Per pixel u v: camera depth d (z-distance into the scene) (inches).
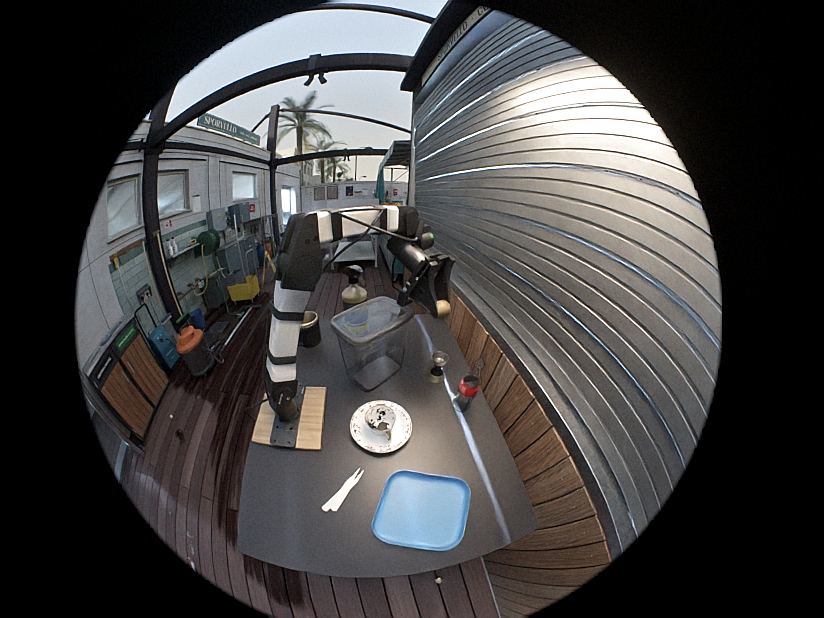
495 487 12.03
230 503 21.45
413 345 28.49
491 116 16.79
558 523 8.01
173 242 51.77
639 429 5.49
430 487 12.69
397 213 14.99
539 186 15.25
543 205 15.64
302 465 13.39
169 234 49.07
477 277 33.47
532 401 18.04
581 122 5.84
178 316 61.92
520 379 20.19
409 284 17.75
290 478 12.03
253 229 148.61
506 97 12.07
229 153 77.22
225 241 106.97
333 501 11.03
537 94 7.78
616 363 9.56
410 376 23.69
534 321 20.79
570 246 13.82
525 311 22.48
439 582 13.33
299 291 12.36
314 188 281.14
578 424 12.29
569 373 15.16
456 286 37.11
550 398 15.55
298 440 15.06
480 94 15.70
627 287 8.28
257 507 8.57
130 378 20.24
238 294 96.19
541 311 19.51
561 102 6.01
